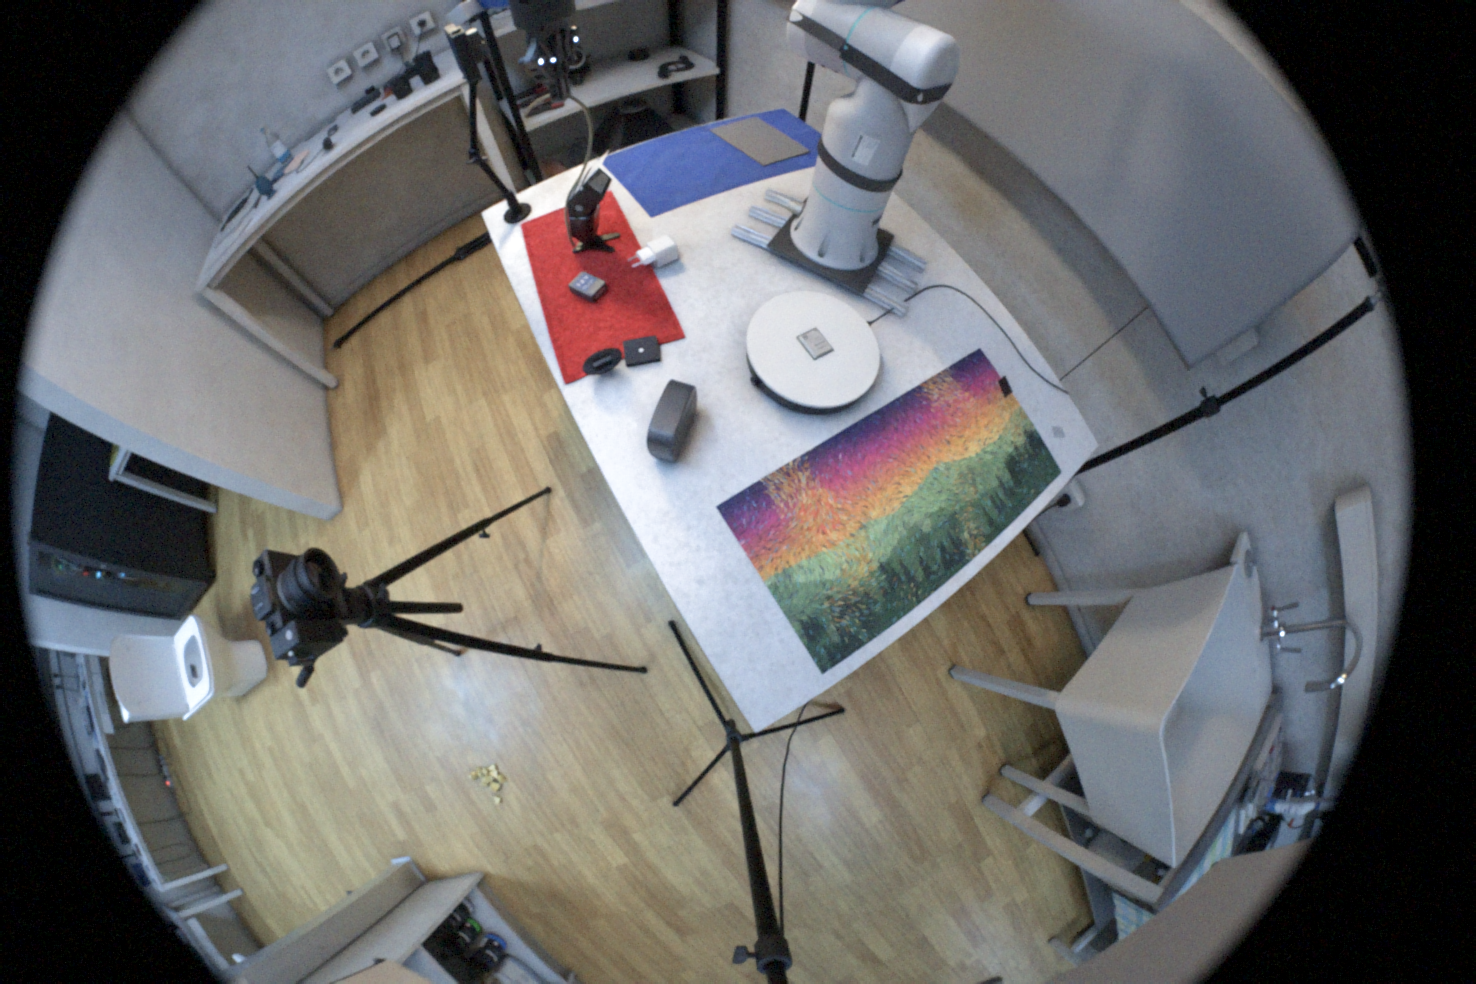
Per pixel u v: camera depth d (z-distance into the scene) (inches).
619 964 34.44
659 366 24.60
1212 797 11.94
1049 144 16.36
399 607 22.13
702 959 35.24
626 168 29.76
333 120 30.49
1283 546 13.25
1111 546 37.42
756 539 22.04
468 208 65.66
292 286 50.68
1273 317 10.03
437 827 39.91
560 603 49.35
